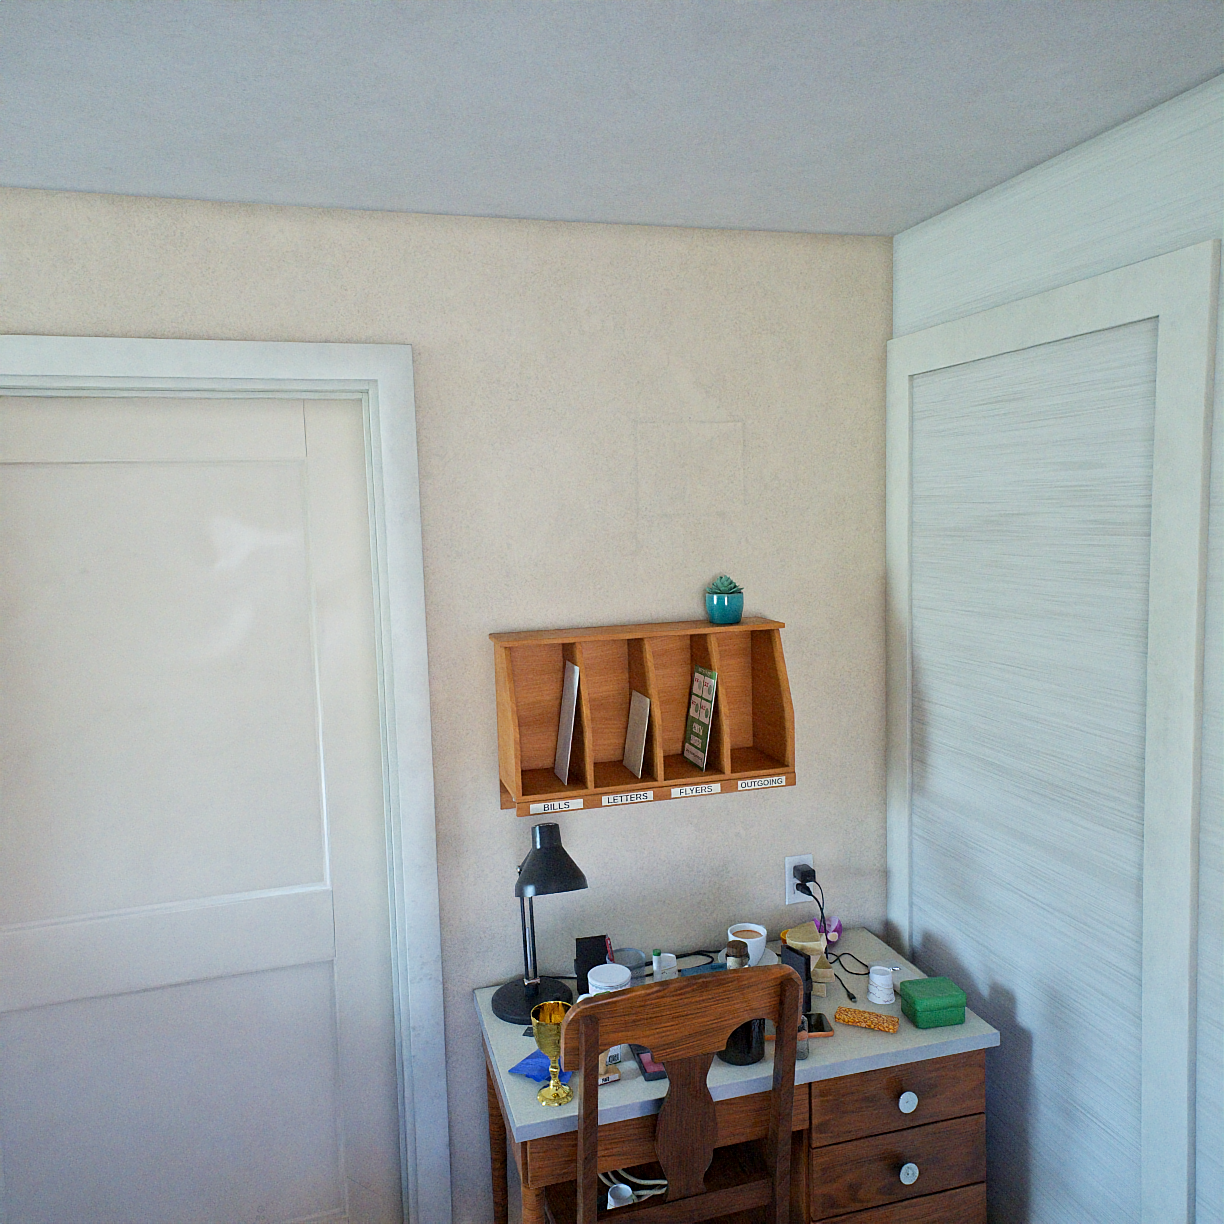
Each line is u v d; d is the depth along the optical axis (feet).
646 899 7.390
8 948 6.487
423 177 5.808
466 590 6.810
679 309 7.045
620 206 6.466
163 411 6.442
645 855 7.356
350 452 6.779
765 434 7.313
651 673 6.676
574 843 7.194
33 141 5.176
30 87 4.542
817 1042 6.269
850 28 4.156
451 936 7.004
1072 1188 6.193
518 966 7.161
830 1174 6.153
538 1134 5.556
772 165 5.780
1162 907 5.316
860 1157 6.202
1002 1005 6.712
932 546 7.149
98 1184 6.815
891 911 7.905
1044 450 6.007
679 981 5.371
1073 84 4.824
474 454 6.740
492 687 6.922
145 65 4.332
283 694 6.844
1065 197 5.773
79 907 6.617
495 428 6.764
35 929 6.524
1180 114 5.019
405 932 6.911
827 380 7.411
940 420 6.979
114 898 6.670
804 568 7.500
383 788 6.991
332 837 6.983
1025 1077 6.538
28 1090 6.640
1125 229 5.370
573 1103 5.708
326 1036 7.143
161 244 6.109
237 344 6.225
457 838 6.951
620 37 4.161
